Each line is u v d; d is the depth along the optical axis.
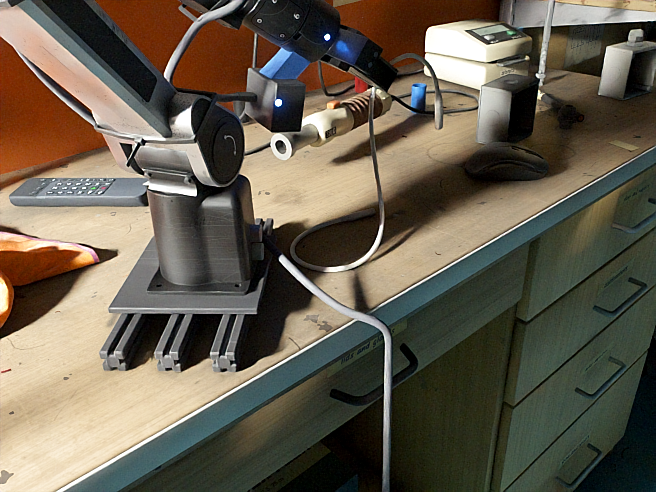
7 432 0.438
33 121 0.878
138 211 0.744
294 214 0.724
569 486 1.164
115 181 0.773
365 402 0.576
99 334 0.534
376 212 0.722
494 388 0.899
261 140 0.948
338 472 1.058
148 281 0.557
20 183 0.830
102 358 0.484
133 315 0.528
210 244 0.527
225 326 0.505
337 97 1.137
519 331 0.844
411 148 0.899
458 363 0.940
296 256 0.630
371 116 0.648
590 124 0.966
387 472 0.621
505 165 0.773
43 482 0.399
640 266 1.071
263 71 0.584
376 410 1.164
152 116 0.436
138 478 0.436
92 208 0.755
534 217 0.704
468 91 1.146
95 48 0.374
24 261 0.594
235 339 0.489
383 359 0.631
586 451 1.263
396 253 0.639
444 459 1.054
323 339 0.522
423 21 1.345
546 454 1.091
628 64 1.038
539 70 1.153
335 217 0.714
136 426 0.439
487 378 0.903
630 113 1.007
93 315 0.559
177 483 0.491
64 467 0.409
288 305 0.563
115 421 0.444
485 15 1.483
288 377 0.508
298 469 1.066
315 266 0.612
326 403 0.591
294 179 0.814
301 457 1.089
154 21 0.944
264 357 0.501
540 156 0.802
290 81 0.569
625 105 1.044
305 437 0.587
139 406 0.456
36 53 0.374
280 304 0.565
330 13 0.561
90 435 0.433
